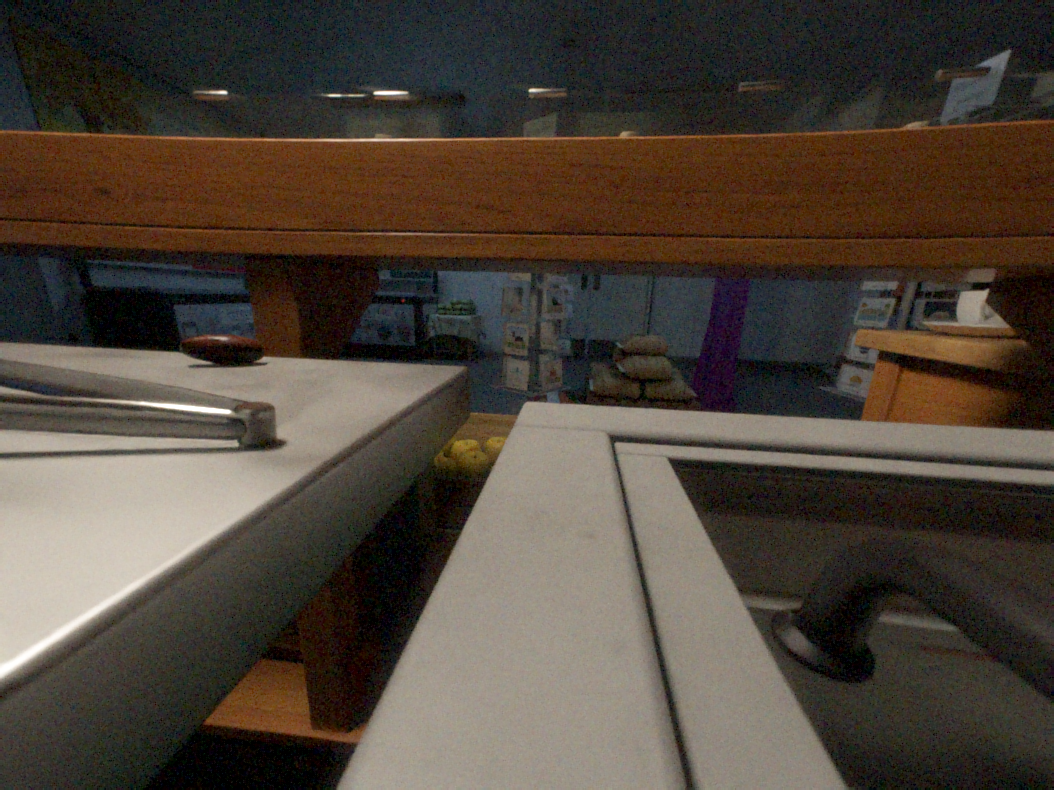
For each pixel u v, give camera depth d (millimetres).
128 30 3674
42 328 3737
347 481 143
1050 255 311
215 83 4480
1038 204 303
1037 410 571
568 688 81
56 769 66
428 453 225
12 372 167
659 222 333
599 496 159
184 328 3970
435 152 338
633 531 151
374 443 161
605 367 3850
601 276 6002
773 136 309
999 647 59
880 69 3881
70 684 66
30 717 62
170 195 373
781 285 5746
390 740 71
